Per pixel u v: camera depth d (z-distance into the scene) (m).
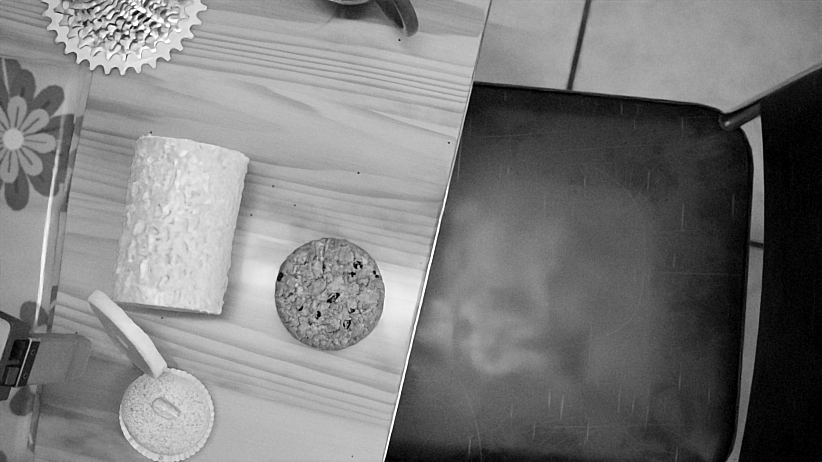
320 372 0.964
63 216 0.973
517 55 1.766
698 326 1.270
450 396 1.255
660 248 1.277
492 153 1.285
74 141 0.980
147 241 0.892
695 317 1.271
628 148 1.290
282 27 0.995
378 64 0.994
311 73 0.991
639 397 1.259
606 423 1.256
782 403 1.020
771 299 1.078
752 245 1.742
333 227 0.978
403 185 0.983
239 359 0.964
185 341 0.965
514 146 1.287
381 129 0.987
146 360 0.905
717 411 1.262
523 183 1.281
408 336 0.969
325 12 0.997
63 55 0.989
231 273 0.972
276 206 0.978
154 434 0.939
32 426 0.953
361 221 0.979
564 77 1.764
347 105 0.989
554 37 1.770
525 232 1.276
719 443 1.260
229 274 0.971
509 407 1.256
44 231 0.968
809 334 0.992
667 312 1.270
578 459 1.254
